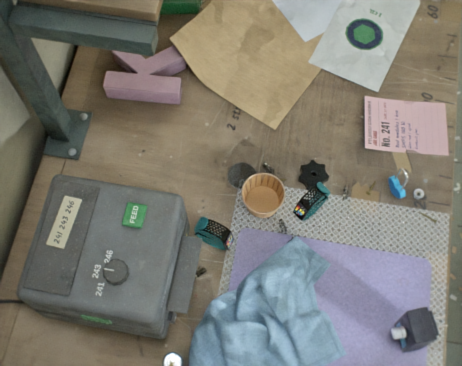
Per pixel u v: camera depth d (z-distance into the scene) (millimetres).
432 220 1052
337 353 960
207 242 1038
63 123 1070
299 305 985
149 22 804
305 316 969
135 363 967
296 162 1102
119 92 1131
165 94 1119
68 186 911
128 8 791
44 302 854
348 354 967
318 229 1053
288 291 992
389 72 1175
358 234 1049
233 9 1230
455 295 1813
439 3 1238
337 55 1187
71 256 869
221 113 1141
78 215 893
